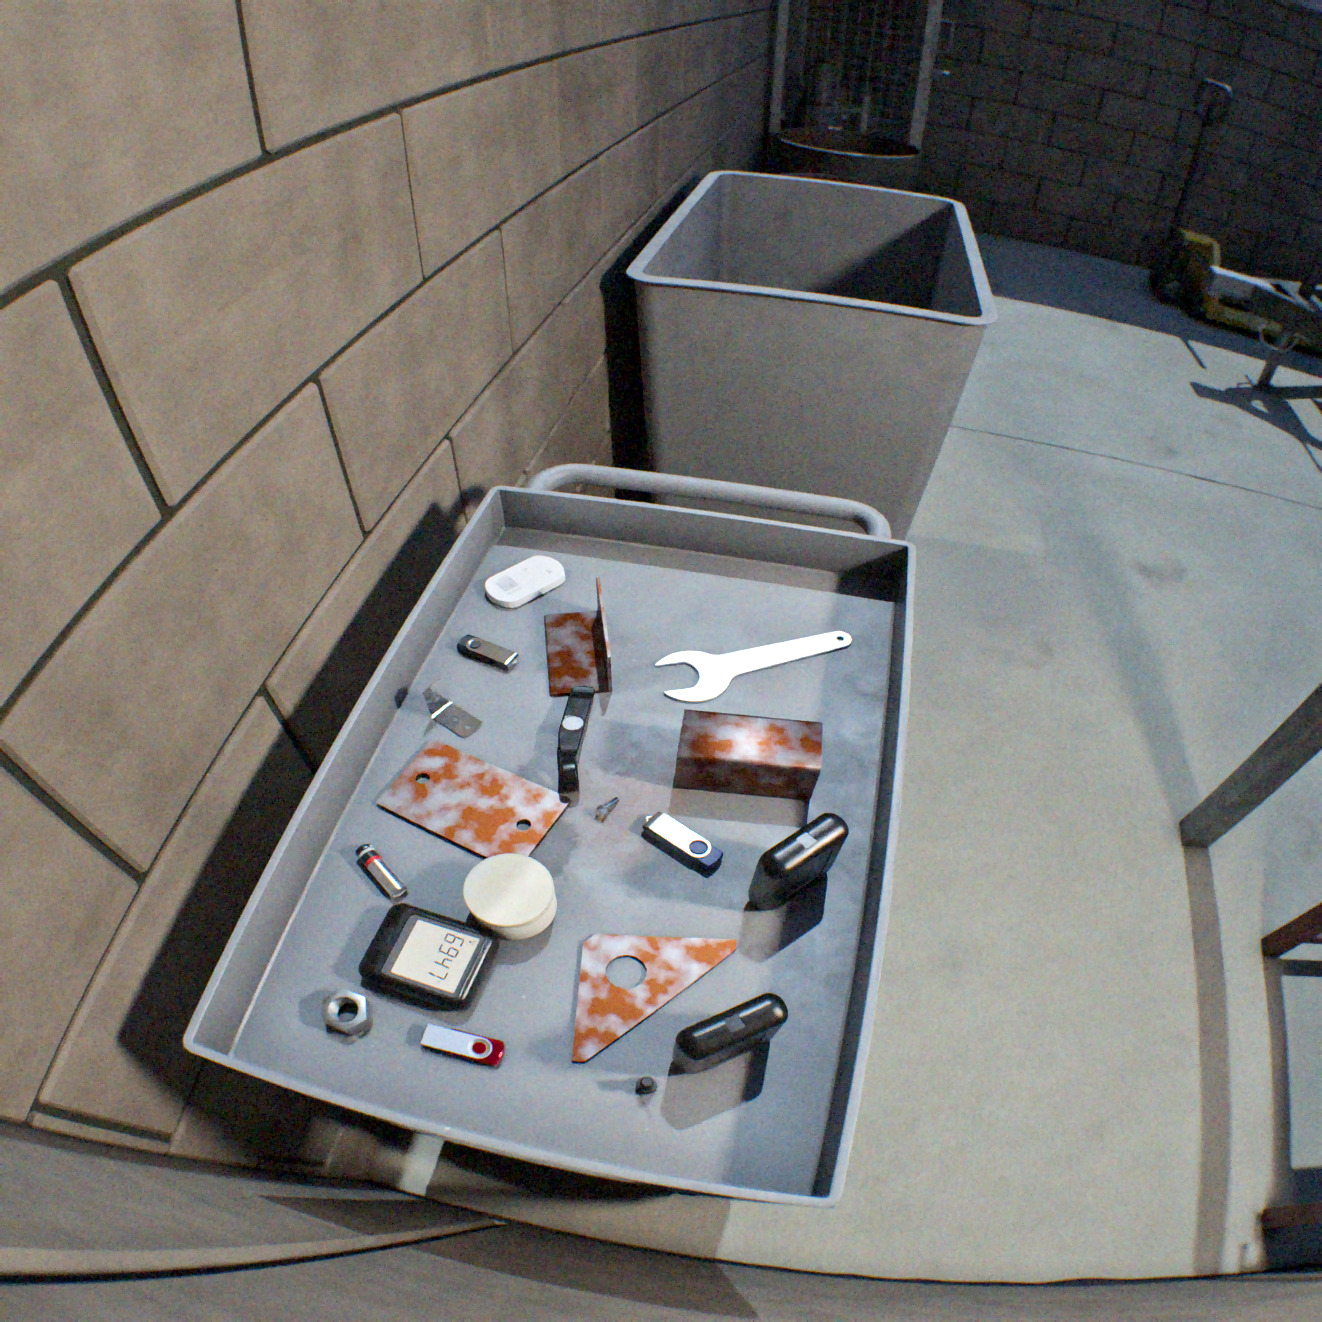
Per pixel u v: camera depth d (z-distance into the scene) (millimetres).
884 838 576
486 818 628
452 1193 1006
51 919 424
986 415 2402
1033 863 1391
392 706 690
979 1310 606
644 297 1240
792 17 2533
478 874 561
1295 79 2484
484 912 542
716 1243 964
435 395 829
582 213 1106
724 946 562
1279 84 2541
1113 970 1243
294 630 673
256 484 573
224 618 572
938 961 1271
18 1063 386
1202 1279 849
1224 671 1706
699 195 1543
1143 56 2691
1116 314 3094
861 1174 1033
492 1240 709
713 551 835
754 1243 964
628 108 1163
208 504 524
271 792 679
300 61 438
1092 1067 1127
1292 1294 529
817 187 1677
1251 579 1931
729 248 1848
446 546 955
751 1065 505
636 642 758
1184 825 1414
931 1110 1099
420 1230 643
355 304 630
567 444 1332
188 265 428
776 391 1342
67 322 354
